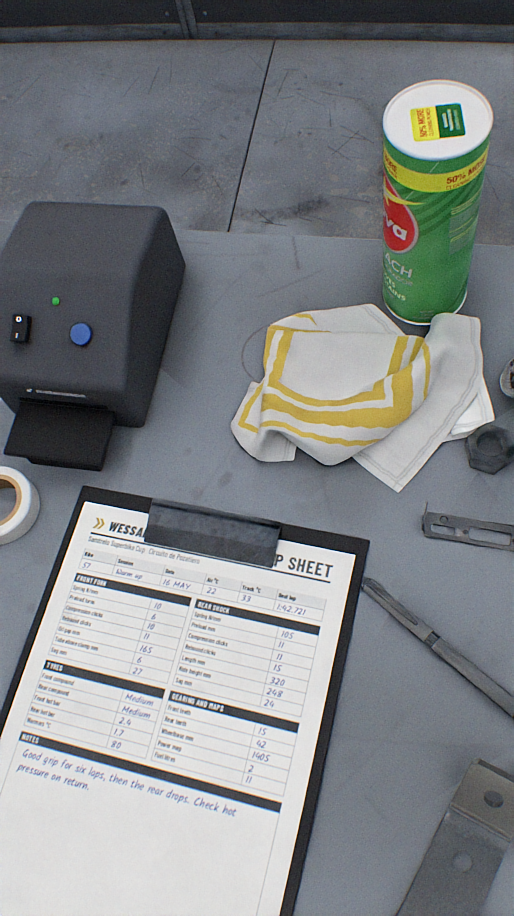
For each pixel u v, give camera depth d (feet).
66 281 1.930
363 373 2.035
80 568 1.948
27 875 1.680
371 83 6.370
